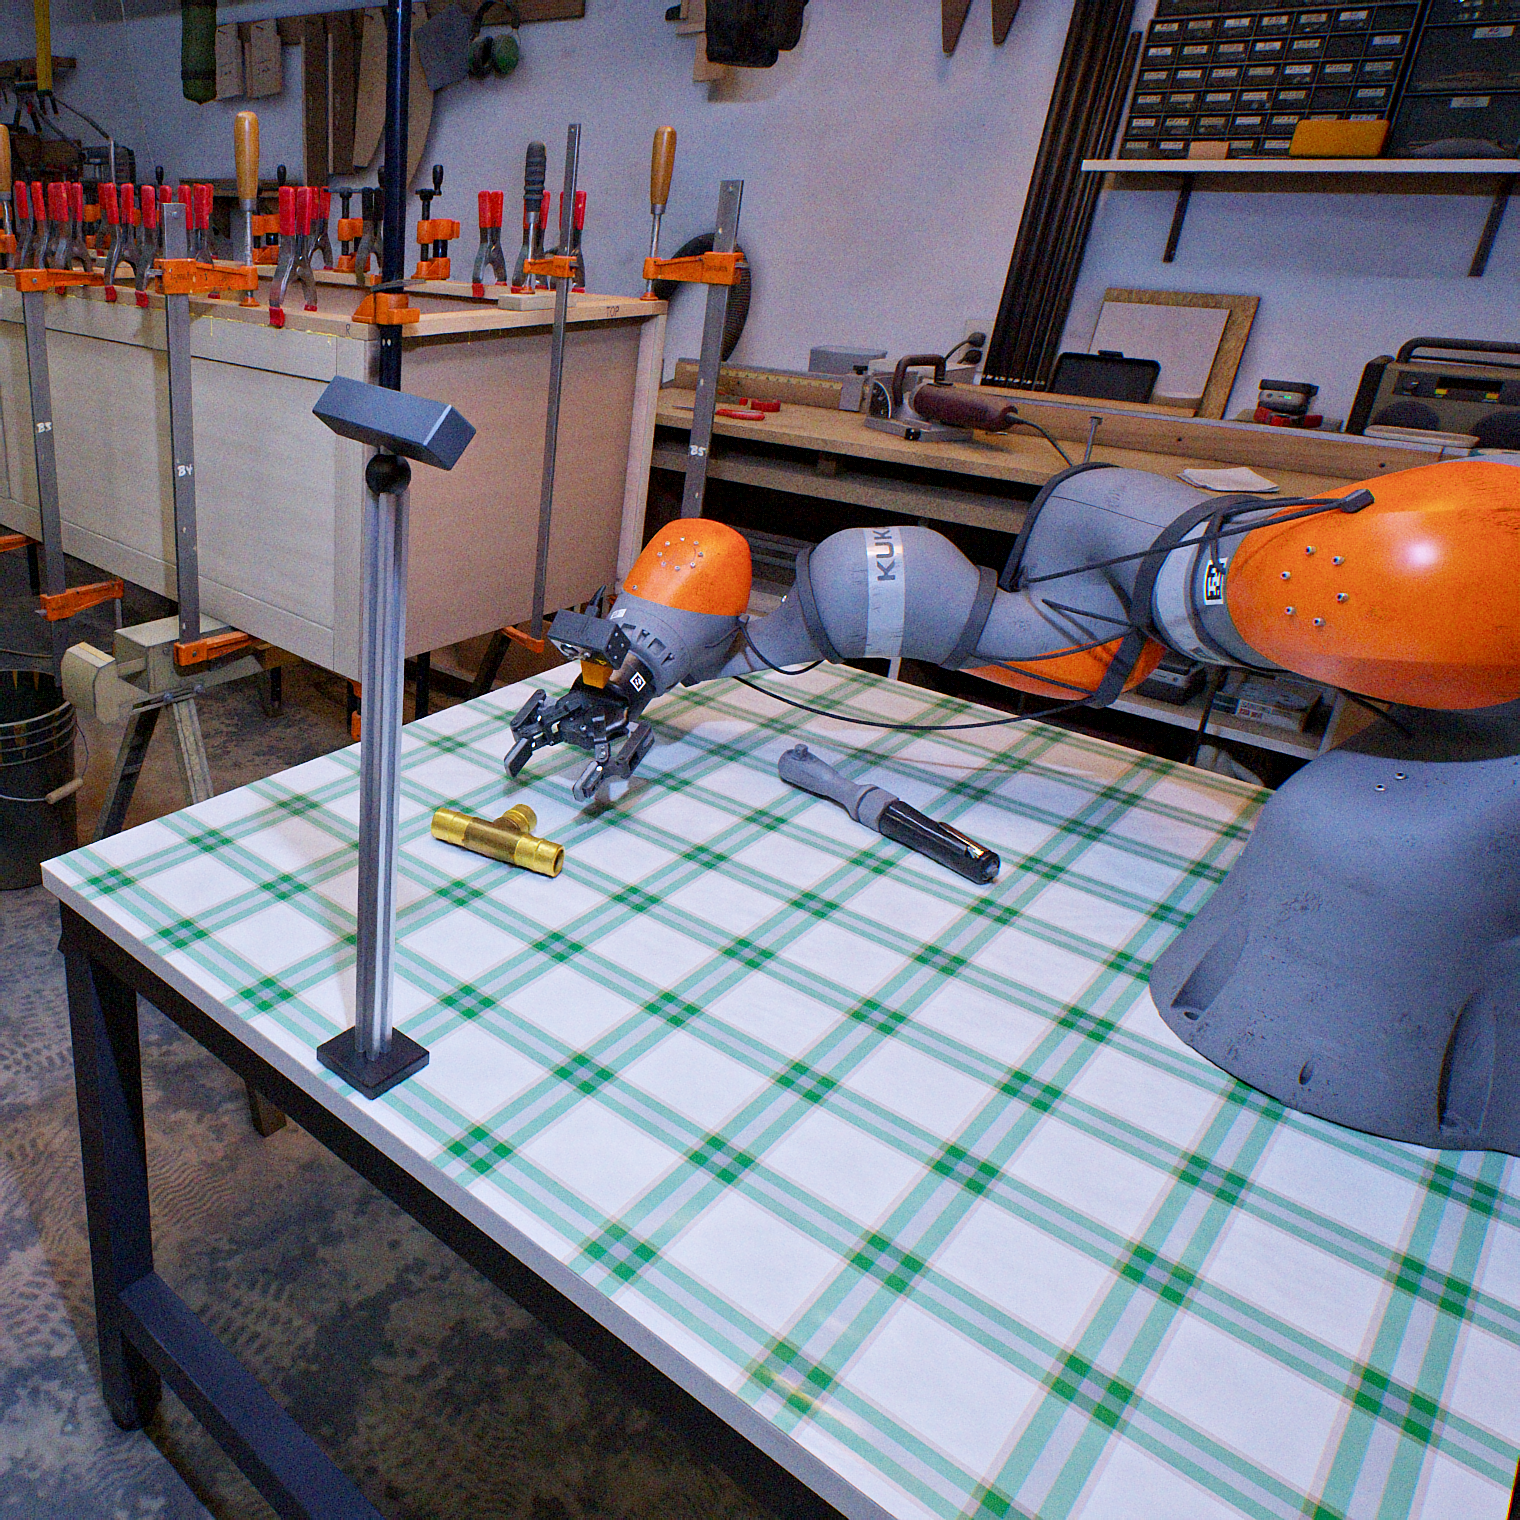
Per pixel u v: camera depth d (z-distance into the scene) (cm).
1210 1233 75.8
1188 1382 66.2
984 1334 68.8
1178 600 101.0
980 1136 83.3
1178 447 227.5
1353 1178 80.2
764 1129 83.6
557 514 186.2
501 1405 143.8
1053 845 120.7
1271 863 88.8
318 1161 179.2
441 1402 144.0
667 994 97.4
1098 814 126.9
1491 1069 81.9
